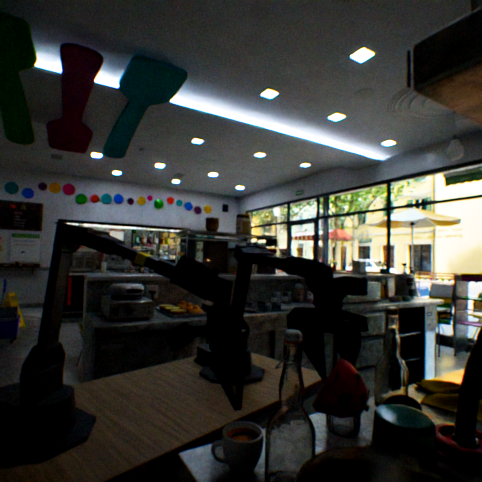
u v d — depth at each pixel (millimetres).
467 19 188
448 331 5988
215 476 487
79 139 4761
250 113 4264
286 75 3358
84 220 8142
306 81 3460
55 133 4553
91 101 3845
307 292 2622
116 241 660
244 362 548
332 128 4671
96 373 1523
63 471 558
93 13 2540
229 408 821
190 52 3014
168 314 1824
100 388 922
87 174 7973
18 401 642
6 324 4401
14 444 610
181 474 522
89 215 8203
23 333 5024
